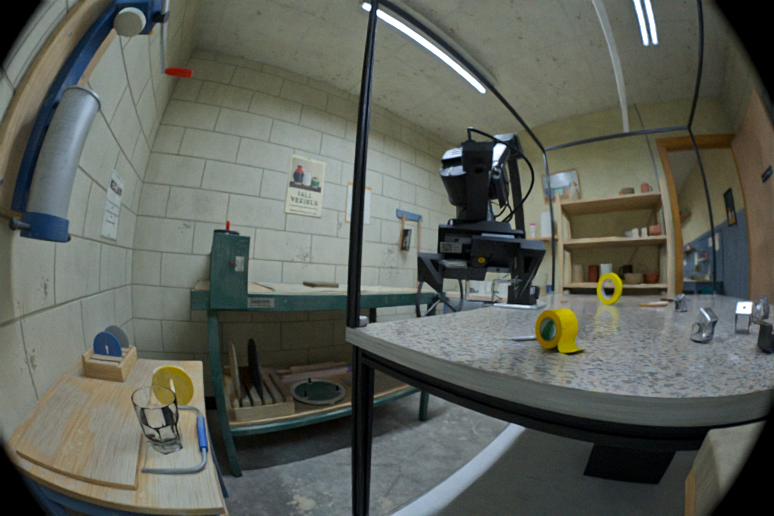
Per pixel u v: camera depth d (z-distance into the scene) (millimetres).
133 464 161
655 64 667
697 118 651
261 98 1501
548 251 2054
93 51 157
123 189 764
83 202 416
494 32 1121
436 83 1777
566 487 443
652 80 828
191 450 274
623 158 1417
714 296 423
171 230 1179
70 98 135
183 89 1137
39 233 132
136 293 1022
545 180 2075
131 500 100
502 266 311
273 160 1583
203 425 343
